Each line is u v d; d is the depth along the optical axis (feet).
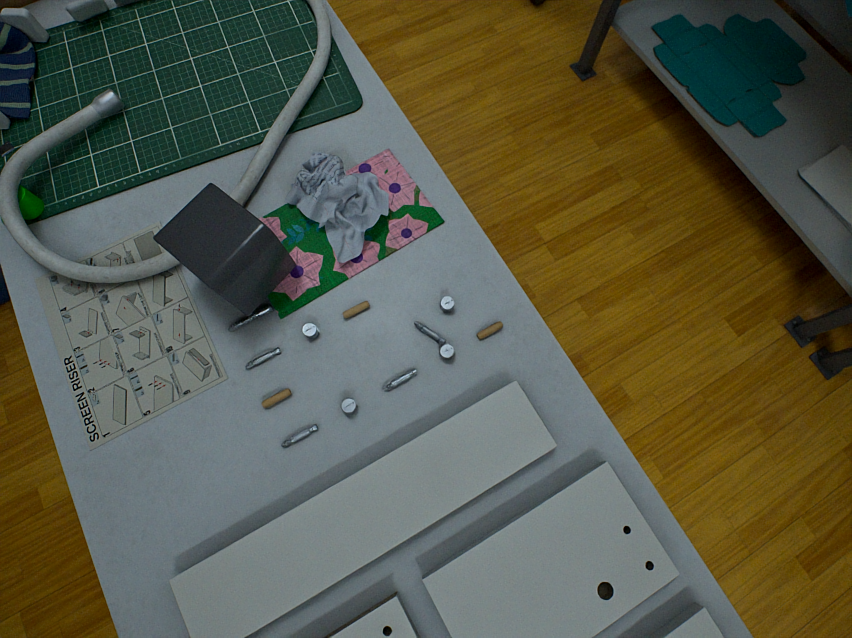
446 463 1.409
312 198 1.650
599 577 1.319
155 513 1.397
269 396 1.513
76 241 1.671
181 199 1.732
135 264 1.585
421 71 5.187
